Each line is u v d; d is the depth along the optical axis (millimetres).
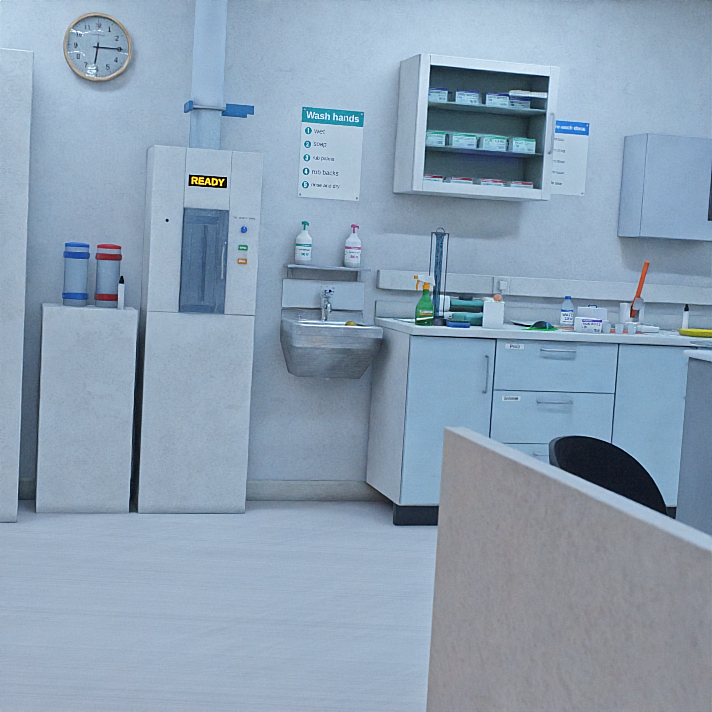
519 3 6266
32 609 4202
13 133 5255
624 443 5977
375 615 4361
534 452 5865
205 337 5728
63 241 5824
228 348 5759
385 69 6128
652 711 925
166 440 5728
